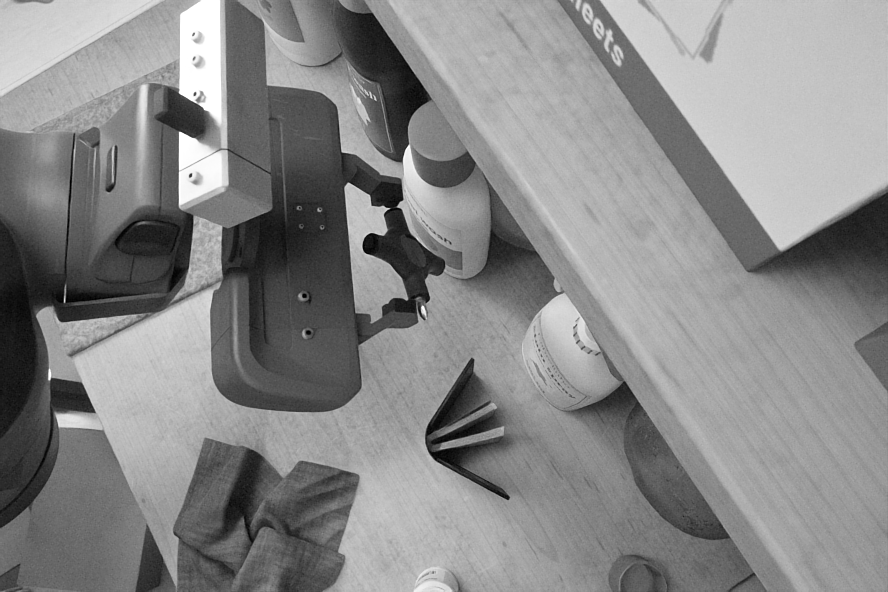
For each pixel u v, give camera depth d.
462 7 0.186
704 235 0.167
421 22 0.186
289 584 0.563
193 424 0.628
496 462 0.608
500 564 0.586
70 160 0.283
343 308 0.357
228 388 0.332
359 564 0.591
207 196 0.222
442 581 0.527
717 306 0.162
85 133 0.296
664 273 0.165
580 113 0.177
